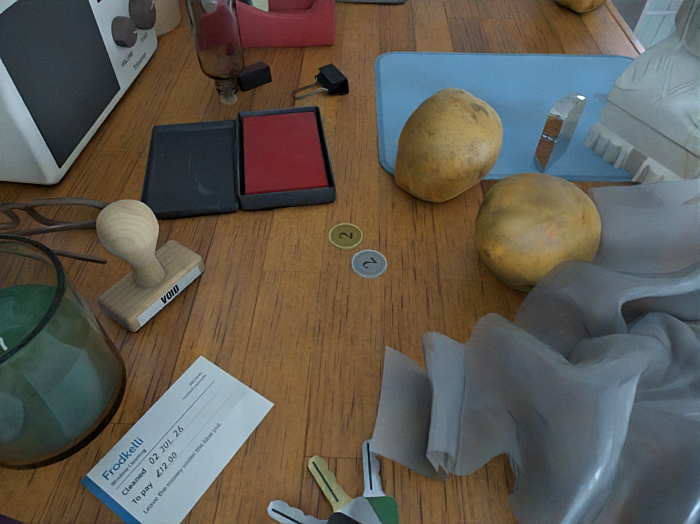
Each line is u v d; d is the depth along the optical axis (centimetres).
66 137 38.7
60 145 38.1
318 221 37.3
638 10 192.1
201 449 26.2
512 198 28.0
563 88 49.3
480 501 24.8
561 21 59.4
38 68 35.0
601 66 52.2
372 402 28.1
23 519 24.0
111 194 38.9
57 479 25.2
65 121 38.4
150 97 47.8
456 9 61.2
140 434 26.7
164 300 31.3
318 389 28.6
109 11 43.1
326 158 40.9
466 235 36.5
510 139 43.8
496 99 47.9
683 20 36.0
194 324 31.3
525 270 28.2
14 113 33.7
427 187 36.0
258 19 51.8
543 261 27.6
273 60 52.6
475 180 36.6
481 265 34.7
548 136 38.4
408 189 37.6
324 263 34.6
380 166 41.6
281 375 29.1
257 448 26.3
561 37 56.8
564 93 48.7
